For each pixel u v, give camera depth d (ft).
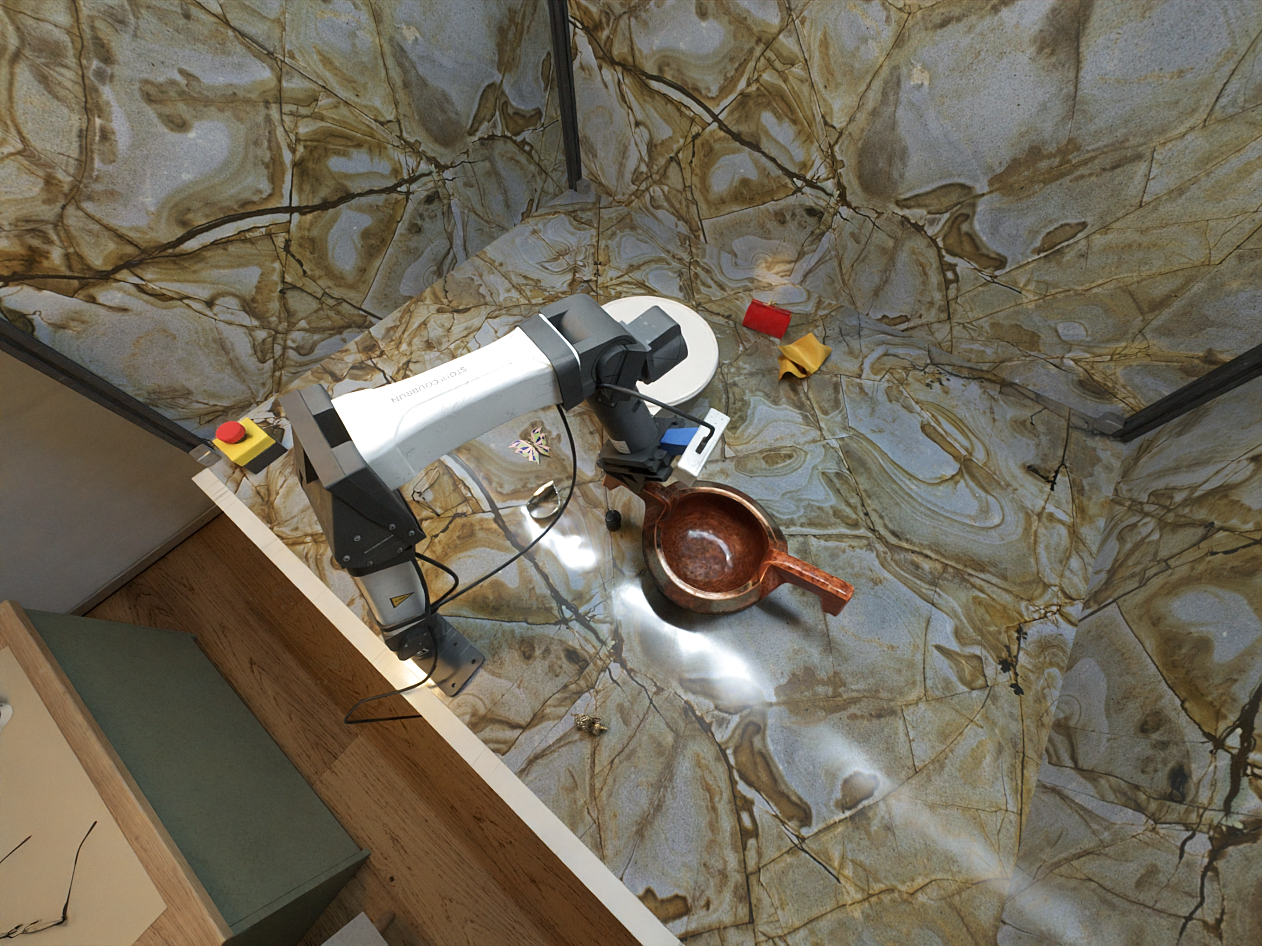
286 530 2.429
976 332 2.848
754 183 3.026
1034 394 2.880
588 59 3.114
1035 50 1.906
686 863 1.766
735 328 3.158
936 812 1.845
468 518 2.464
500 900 3.433
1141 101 1.836
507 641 2.158
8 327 1.791
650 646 2.148
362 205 2.677
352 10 2.170
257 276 2.445
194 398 2.521
